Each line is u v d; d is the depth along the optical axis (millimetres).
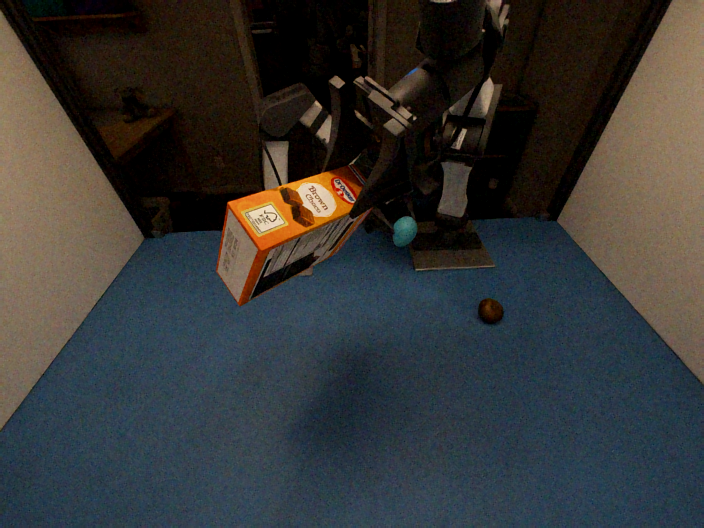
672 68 616
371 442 533
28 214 634
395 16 2083
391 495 477
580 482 481
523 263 845
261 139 655
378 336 690
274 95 676
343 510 466
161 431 558
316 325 717
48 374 649
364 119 347
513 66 2298
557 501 465
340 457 518
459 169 620
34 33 637
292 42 5125
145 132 2046
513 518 452
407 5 2045
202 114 2490
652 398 570
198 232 1005
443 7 248
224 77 2313
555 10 1951
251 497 482
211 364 653
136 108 2227
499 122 2216
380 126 314
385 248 912
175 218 2664
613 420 545
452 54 284
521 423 547
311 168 3320
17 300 606
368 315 733
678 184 614
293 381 619
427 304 752
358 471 502
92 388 623
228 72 2291
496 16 302
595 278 795
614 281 773
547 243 903
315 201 339
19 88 627
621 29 1548
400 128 269
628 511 453
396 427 549
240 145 2670
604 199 793
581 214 874
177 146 2566
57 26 2073
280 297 785
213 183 2915
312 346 677
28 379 621
